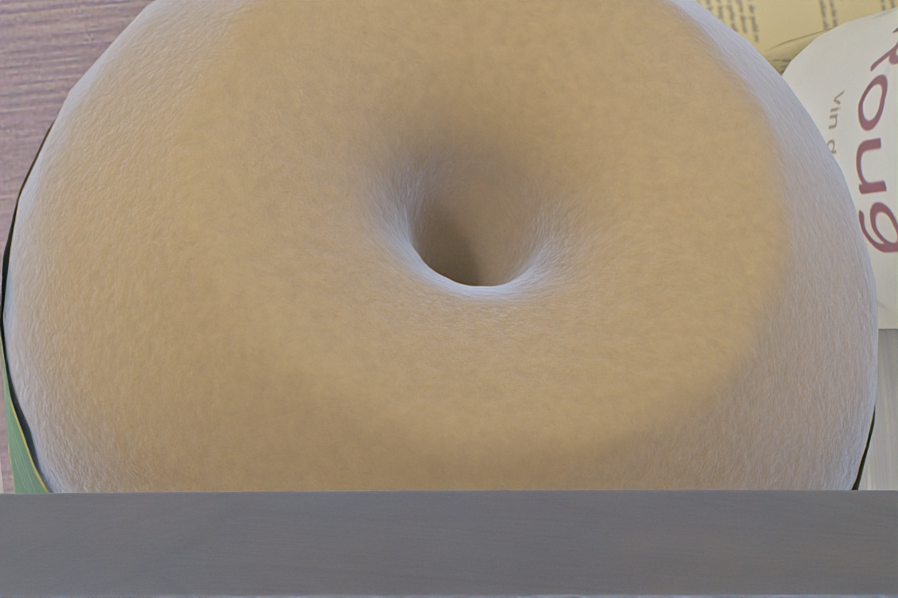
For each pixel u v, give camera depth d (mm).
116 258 175
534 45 179
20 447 192
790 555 121
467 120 181
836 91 452
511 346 169
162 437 172
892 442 550
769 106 180
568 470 166
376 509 132
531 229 184
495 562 121
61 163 185
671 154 176
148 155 175
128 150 177
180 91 176
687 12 182
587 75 178
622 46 179
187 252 170
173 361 171
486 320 169
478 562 121
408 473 166
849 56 454
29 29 489
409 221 183
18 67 490
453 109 180
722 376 169
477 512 131
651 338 169
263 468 169
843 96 447
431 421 165
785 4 532
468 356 168
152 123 177
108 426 175
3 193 492
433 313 169
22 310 184
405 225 180
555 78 178
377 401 165
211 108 174
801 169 179
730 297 171
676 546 123
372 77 177
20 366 186
